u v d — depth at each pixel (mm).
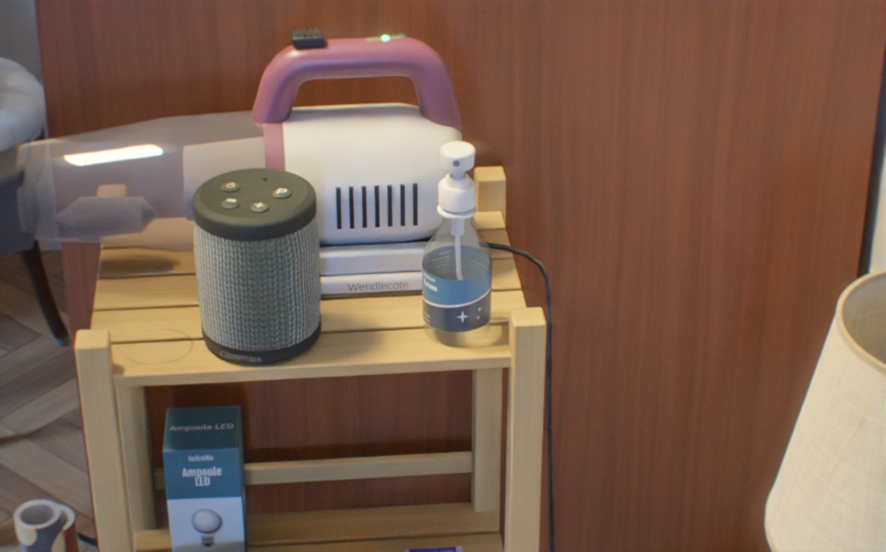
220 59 1240
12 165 1146
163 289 1181
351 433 1403
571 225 1331
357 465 1379
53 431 2553
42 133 2506
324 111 1162
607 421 1420
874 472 1034
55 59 1228
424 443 1414
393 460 1381
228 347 1121
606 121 1292
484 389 1345
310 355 1113
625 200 1325
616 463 1441
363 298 1177
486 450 1372
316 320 1114
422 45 1142
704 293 1371
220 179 1100
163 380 1098
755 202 1336
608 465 1441
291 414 1389
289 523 1387
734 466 1454
